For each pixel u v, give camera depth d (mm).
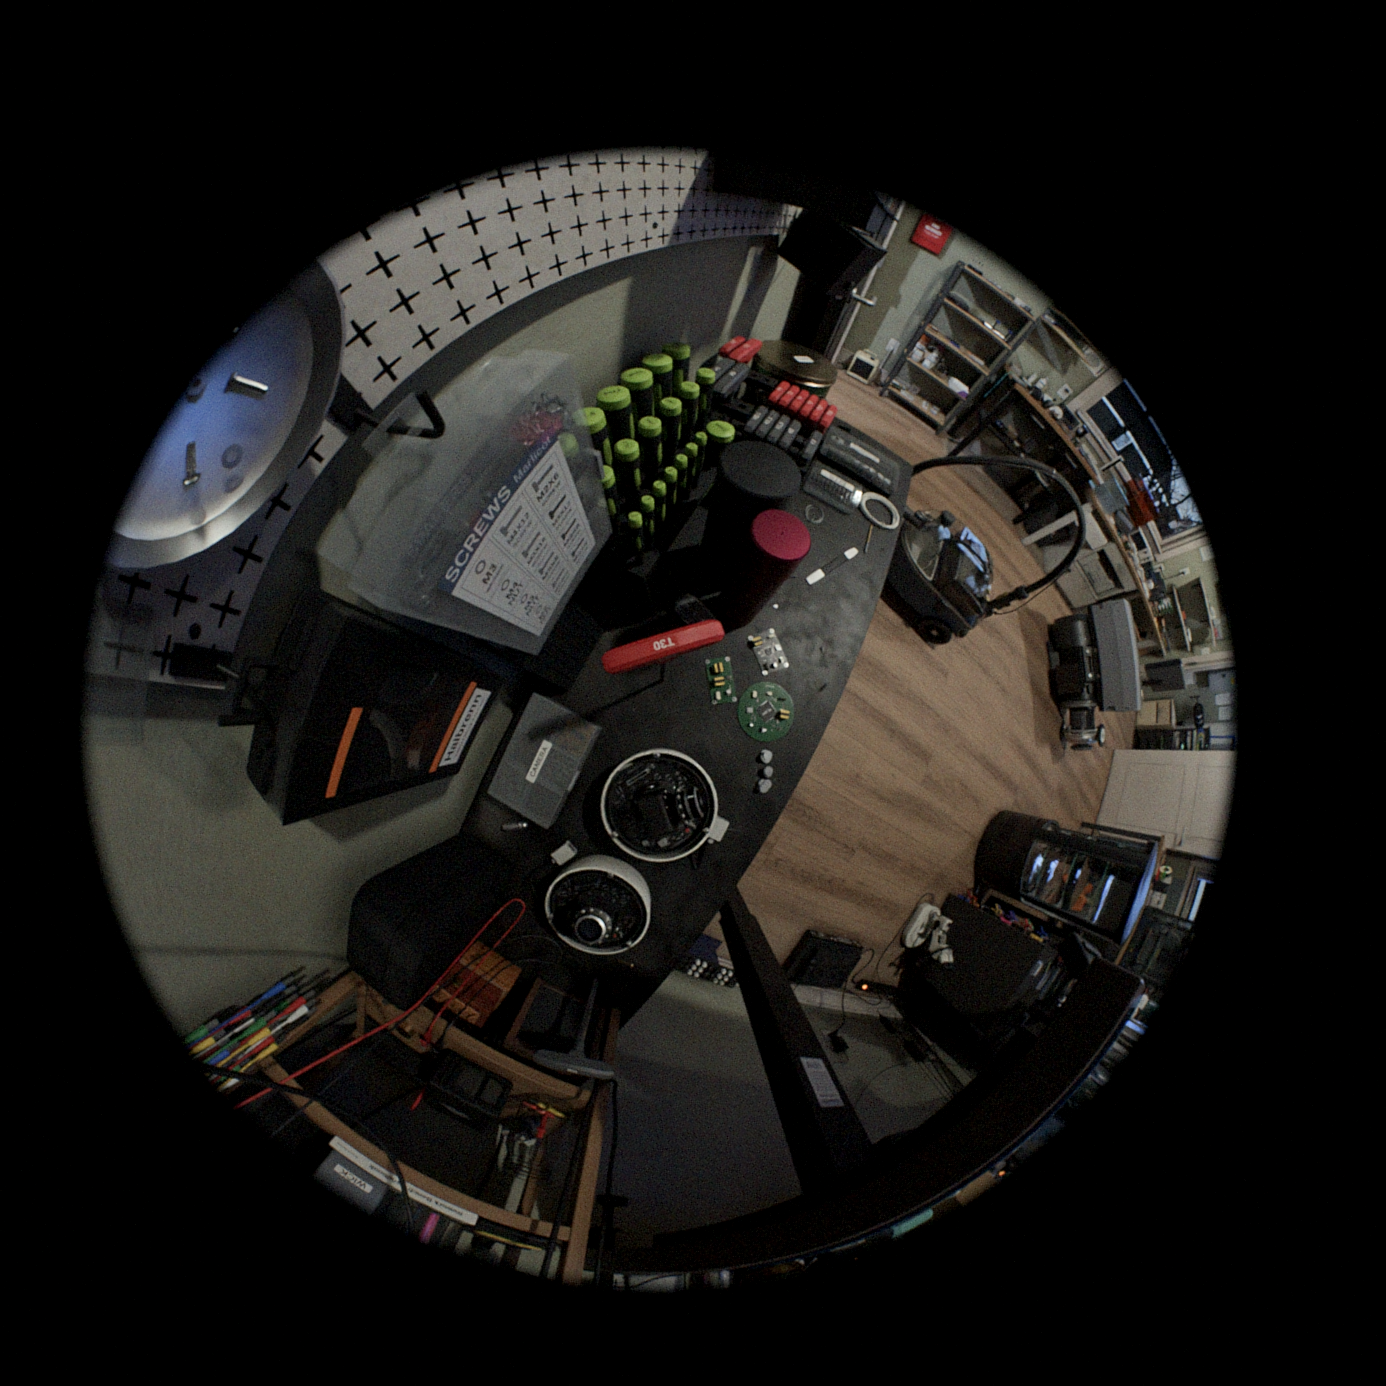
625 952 428
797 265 145
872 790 1189
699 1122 379
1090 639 851
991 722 1192
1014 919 763
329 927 202
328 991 168
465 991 326
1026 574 1221
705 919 430
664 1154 274
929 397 1119
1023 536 1231
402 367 64
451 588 123
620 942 390
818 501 451
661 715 440
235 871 89
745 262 143
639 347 197
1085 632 873
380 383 62
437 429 70
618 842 390
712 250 107
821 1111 160
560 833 436
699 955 1000
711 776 437
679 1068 548
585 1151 148
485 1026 389
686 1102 436
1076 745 1044
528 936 418
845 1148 102
